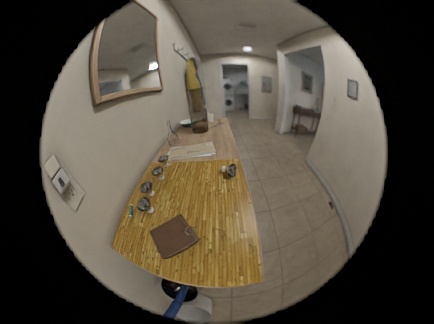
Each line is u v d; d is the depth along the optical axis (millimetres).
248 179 1258
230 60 2184
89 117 115
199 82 1157
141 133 389
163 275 78
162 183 333
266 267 352
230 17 429
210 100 3042
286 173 1218
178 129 799
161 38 324
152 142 479
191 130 738
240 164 382
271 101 2915
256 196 1029
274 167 1360
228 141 542
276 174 1243
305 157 1409
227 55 2076
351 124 303
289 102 1840
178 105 852
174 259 124
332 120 623
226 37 1086
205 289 233
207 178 341
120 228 159
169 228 183
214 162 408
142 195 284
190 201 270
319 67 918
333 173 660
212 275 94
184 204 261
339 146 559
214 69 2400
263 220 774
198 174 361
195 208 250
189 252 145
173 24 348
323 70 908
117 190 222
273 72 2250
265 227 706
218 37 1090
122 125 268
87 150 120
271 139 2063
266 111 3163
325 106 685
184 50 838
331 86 431
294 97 1734
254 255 124
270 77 2340
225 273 97
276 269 296
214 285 69
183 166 405
